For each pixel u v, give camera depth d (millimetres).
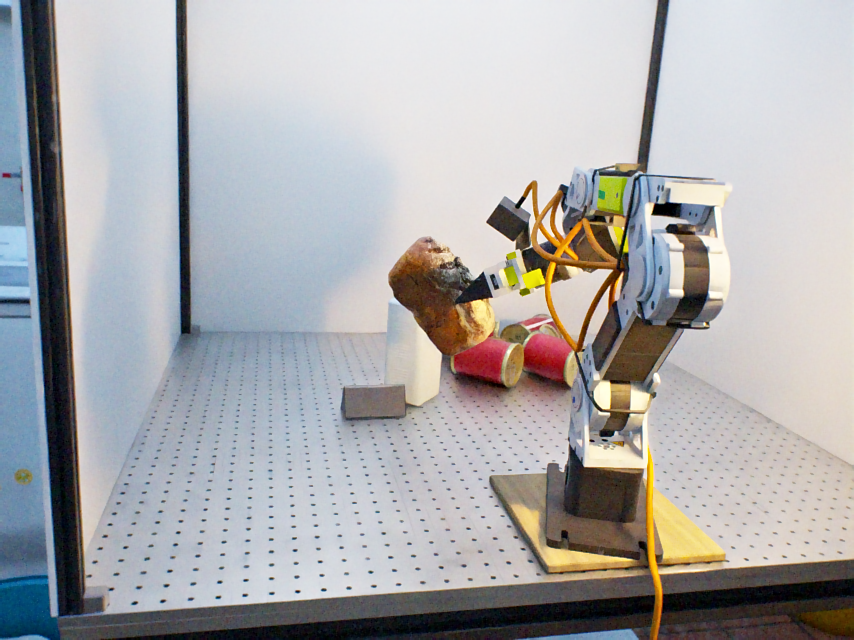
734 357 1407
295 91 1544
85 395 754
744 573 823
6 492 1921
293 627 728
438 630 770
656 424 1243
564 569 784
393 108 1595
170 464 976
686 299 665
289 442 1071
